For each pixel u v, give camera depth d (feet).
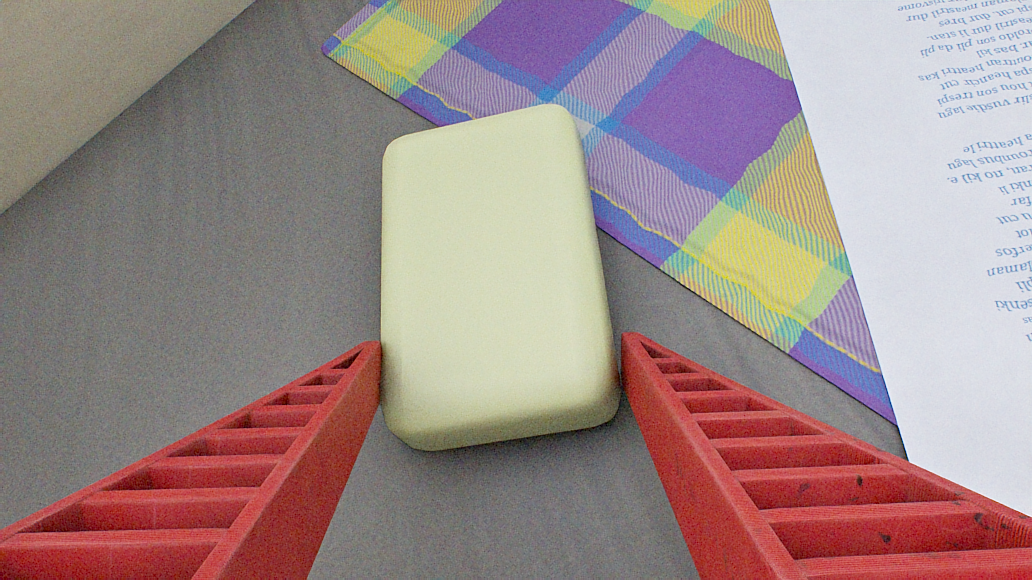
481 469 0.607
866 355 0.579
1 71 0.814
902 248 0.612
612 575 0.547
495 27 0.843
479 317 0.569
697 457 0.351
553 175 0.615
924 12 0.720
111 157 0.886
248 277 0.754
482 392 0.542
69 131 0.904
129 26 0.888
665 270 0.652
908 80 0.688
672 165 0.702
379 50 0.867
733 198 0.671
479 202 0.619
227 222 0.795
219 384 0.701
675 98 0.738
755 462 0.358
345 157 0.802
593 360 0.536
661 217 0.678
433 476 0.613
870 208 0.635
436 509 0.599
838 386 0.573
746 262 0.639
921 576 0.247
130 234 0.819
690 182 0.689
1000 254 0.592
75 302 0.790
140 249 0.805
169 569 0.283
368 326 0.695
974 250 0.598
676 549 0.546
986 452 0.526
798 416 0.391
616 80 0.767
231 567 0.267
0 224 0.874
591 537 0.563
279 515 0.322
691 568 0.538
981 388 0.547
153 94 0.925
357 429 0.487
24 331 0.786
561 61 0.796
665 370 0.503
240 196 0.809
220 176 0.830
